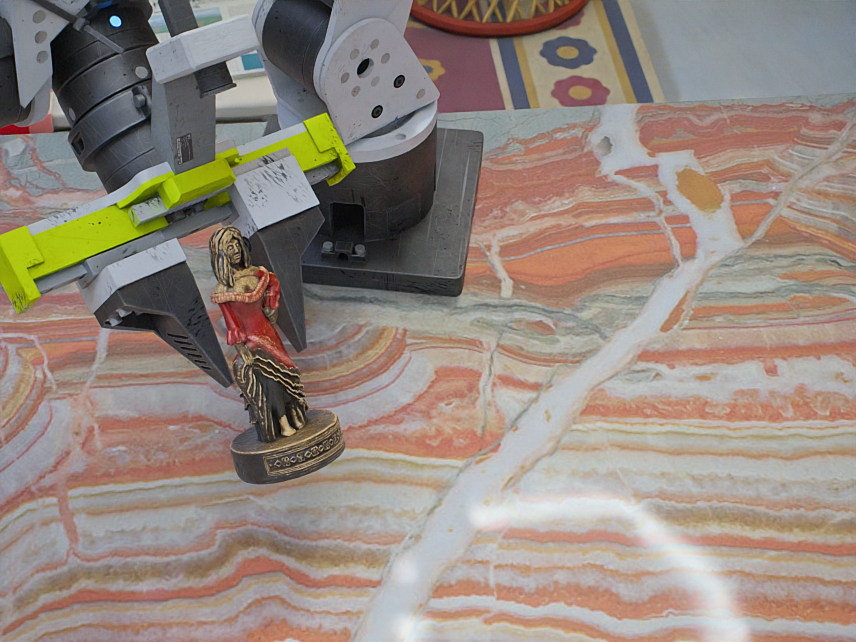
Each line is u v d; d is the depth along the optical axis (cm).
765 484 78.3
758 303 88.1
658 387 83.2
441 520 76.4
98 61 69.4
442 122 100.3
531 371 84.0
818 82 240.4
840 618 72.4
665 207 94.2
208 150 69.3
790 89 239.0
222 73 64.5
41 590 73.1
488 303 87.9
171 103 66.5
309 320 86.7
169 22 63.9
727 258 90.9
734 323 86.9
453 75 239.9
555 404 82.2
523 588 73.5
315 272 88.2
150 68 70.0
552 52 244.8
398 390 82.8
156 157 69.1
